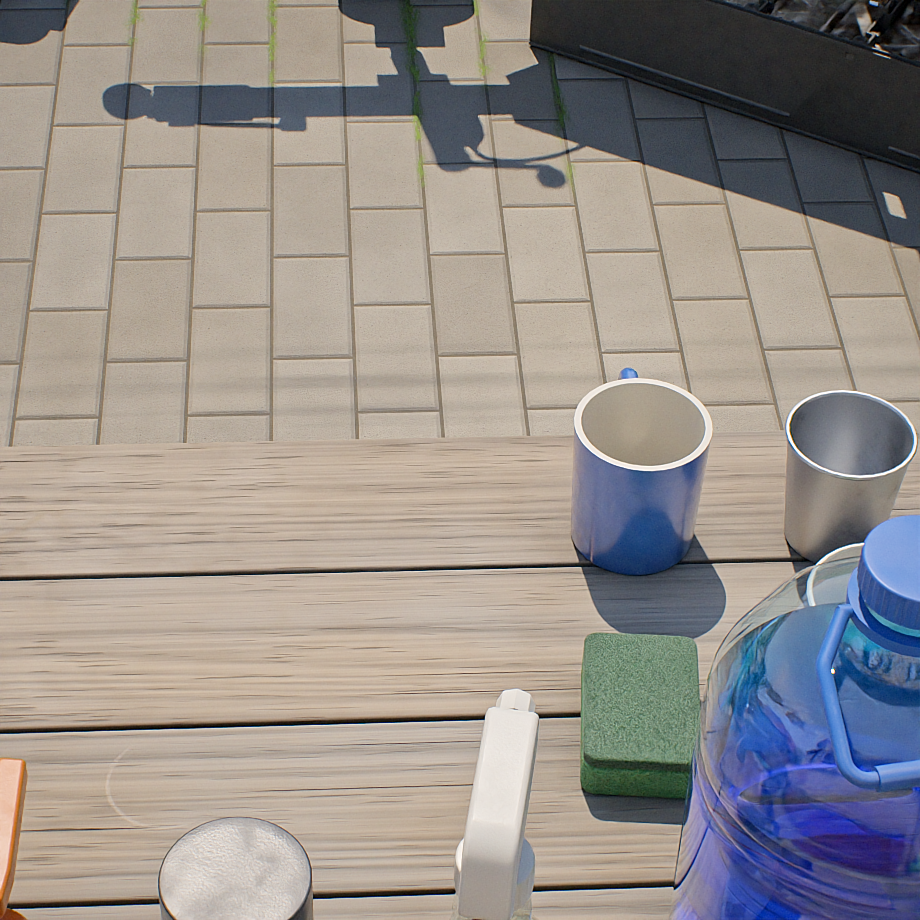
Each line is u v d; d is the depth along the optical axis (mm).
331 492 1407
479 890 918
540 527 1389
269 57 3186
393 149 3028
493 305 2788
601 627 1328
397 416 2632
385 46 3214
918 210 2957
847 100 3006
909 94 2951
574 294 2808
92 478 1411
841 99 3010
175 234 2878
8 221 2889
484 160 3015
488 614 1334
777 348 2741
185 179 2966
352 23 3257
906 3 3111
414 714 1275
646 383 1351
